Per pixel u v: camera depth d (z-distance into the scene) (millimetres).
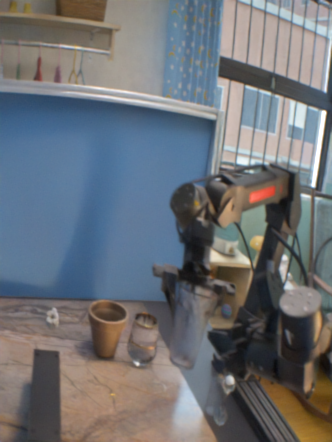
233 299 2242
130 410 930
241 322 963
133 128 1221
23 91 1127
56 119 1191
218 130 1222
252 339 554
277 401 2237
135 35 1966
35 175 1241
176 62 1904
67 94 1142
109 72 2023
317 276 2160
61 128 1202
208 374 1072
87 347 1140
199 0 1777
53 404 804
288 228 870
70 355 1100
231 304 2263
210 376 1065
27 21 1791
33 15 1685
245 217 2364
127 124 1216
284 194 835
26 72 1987
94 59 1994
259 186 792
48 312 1220
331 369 456
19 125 1186
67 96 1144
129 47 1986
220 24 1817
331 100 2177
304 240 2460
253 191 789
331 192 2361
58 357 941
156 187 1291
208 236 678
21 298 1358
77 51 1974
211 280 747
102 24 1724
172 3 1802
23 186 1249
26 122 1185
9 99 1158
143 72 2035
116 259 1360
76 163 1242
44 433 735
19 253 1319
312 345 453
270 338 532
